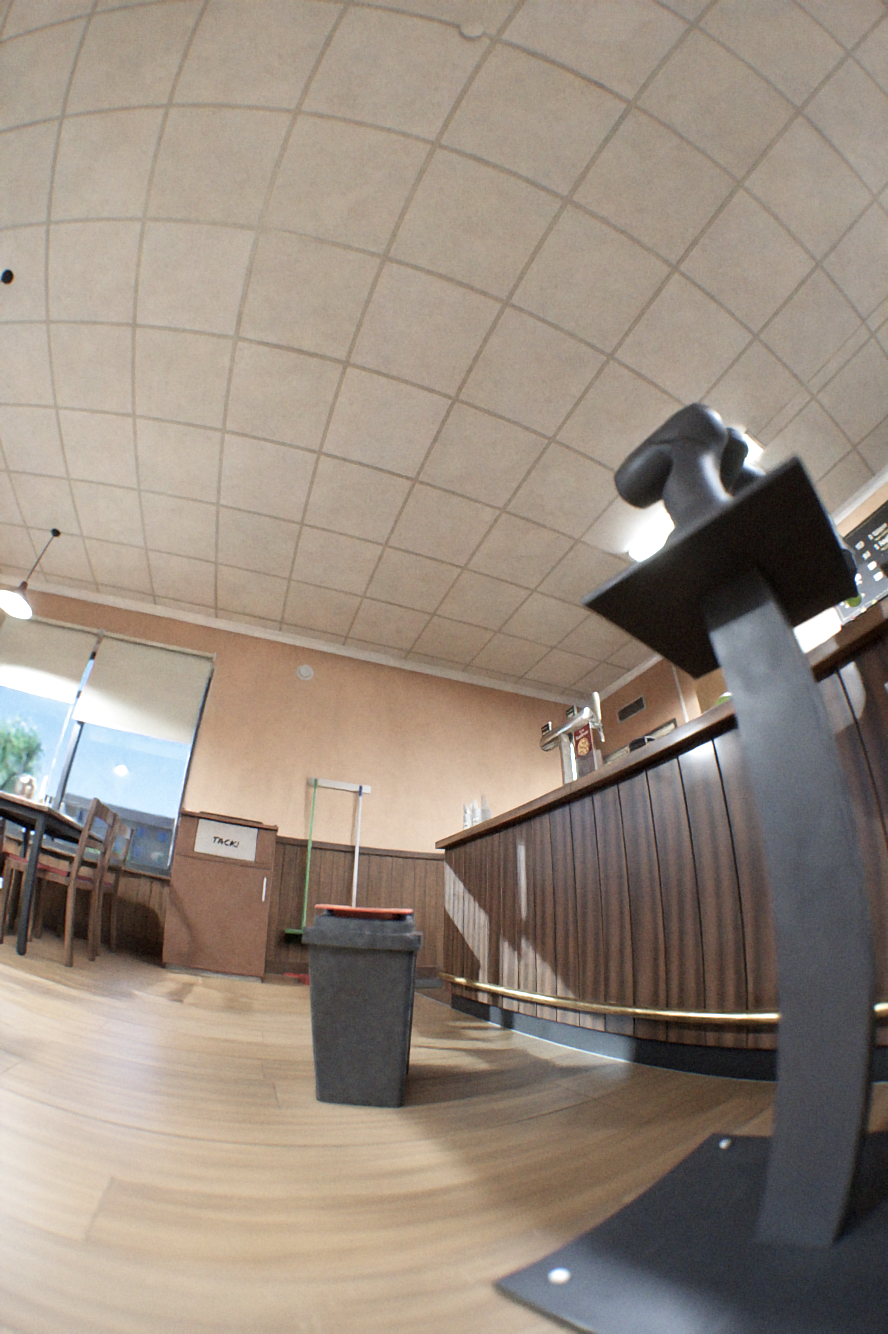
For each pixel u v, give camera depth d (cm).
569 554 313.5
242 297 155.1
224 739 342.4
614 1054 102.3
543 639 406.7
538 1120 67.0
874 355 137.2
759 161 73.5
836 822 33.9
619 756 463.7
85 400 185.6
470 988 181.5
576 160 98.7
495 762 432.2
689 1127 50.7
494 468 253.0
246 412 213.9
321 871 326.0
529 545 307.8
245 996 182.6
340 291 159.1
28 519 254.8
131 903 256.8
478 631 398.2
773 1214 16.4
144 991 143.8
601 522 285.3
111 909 248.2
